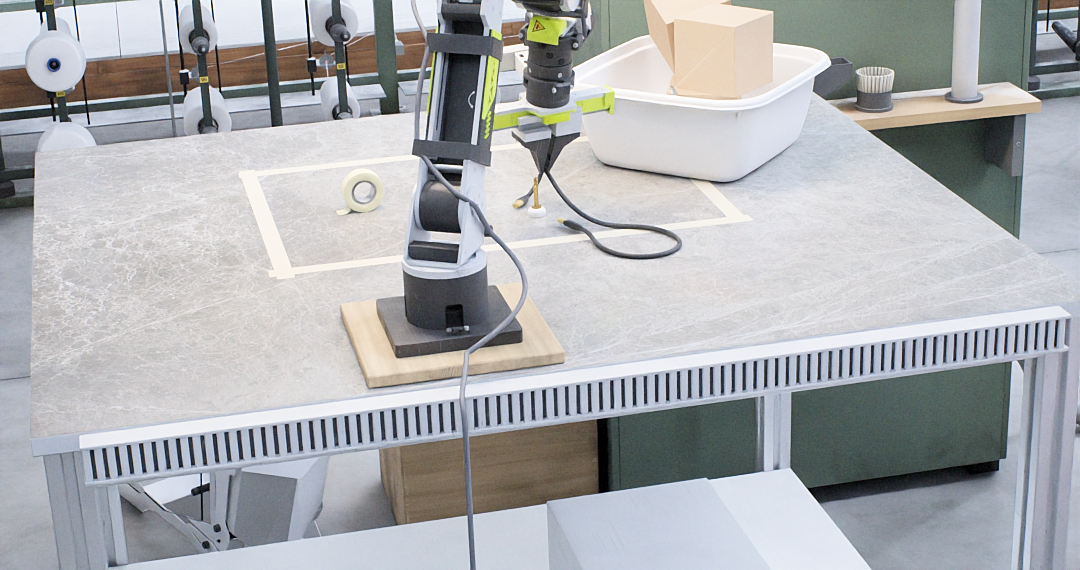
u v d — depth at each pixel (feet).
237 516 11.240
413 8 7.110
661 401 6.847
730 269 7.655
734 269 7.653
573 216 8.311
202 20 18.075
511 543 10.248
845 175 8.679
